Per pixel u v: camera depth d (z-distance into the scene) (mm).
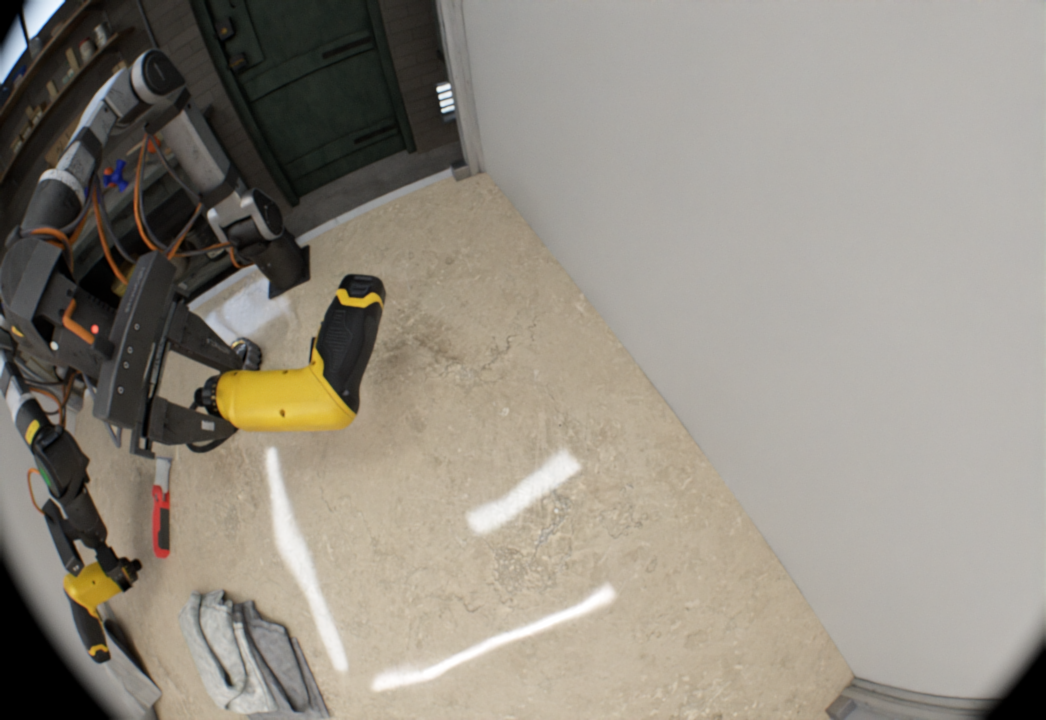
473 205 593
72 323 75
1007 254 57
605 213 340
